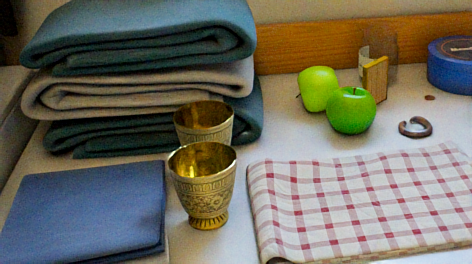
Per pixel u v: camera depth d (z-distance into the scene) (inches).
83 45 32.28
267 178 31.12
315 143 36.19
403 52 46.88
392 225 28.54
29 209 28.33
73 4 37.14
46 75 32.88
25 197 29.09
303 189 31.36
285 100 41.63
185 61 33.22
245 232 28.57
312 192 31.14
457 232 27.94
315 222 28.87
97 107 33.70
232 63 36.15
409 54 47.04
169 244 27.83
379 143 36.12
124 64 32.82
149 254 25.92
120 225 27.22
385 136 36.89
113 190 29.85
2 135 33.27
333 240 27.51
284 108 40.50
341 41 45.60
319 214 29.43
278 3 44.43
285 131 37.58
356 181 32.01
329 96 37.14
